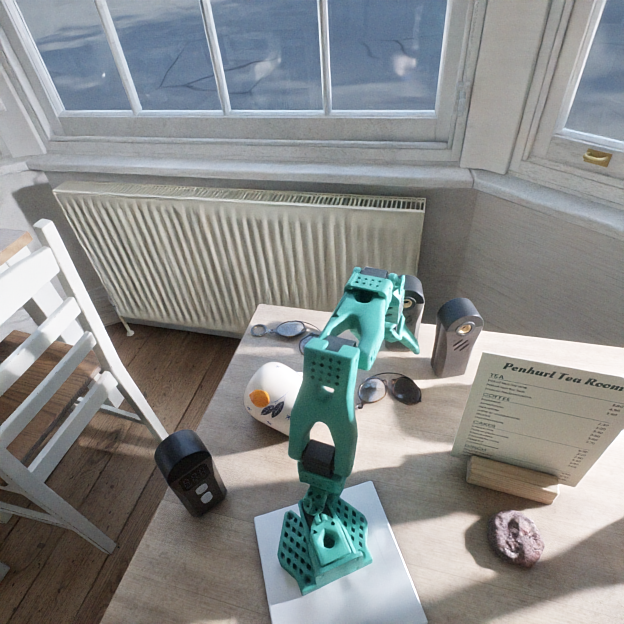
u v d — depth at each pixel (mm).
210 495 519
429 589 460
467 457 543
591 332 1066
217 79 1139
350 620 437
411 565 478
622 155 842
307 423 422
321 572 398
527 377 413
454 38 933
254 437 614
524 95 901
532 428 462
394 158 1114
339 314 456
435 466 558
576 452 465
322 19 980
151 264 1483
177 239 1371
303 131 1170
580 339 1100
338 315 455
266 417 575
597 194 897
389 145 1095
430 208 1184
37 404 920
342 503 509
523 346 690
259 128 1198
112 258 1522
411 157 1101
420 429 599
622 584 447
